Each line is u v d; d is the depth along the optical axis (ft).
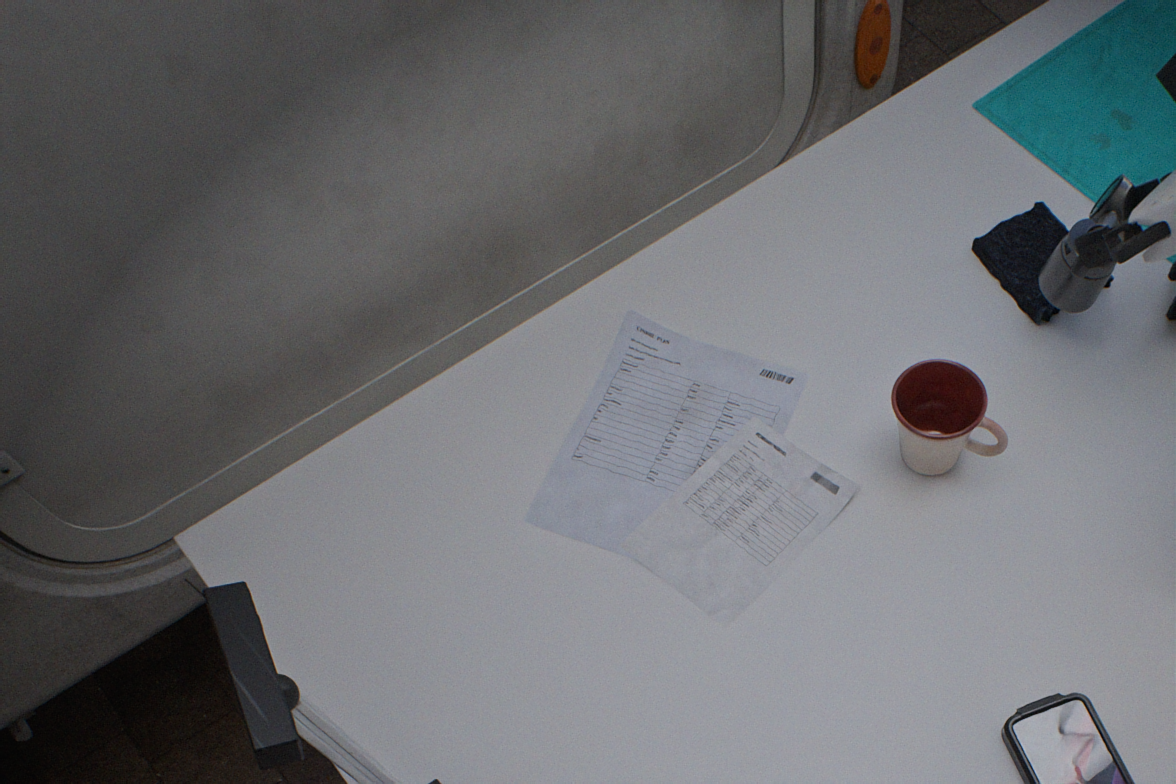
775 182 4.061
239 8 2.842
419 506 3.604
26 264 2.989
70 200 2.936
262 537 3.570
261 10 2.879
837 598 3.477
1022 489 3.607
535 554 3.540
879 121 4.158
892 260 3.933
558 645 3.430
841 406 3.723
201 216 3.194
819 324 3.840
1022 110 4.167
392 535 3.568
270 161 3.200
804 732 3.325
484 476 3.641
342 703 3.370
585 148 3.880
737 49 3.974
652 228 4.376
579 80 3.653
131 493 3.775
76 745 5.821
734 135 4.287
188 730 5.846
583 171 3.952
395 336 3.982
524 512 3.593
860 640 3.427
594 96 3.738
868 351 3.799
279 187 3.277
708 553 3.531
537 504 3.601
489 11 3.274
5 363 3.159
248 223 3.301
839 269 3.921
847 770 3.283
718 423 3.702
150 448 3.686
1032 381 3.751
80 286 3.127
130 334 3.333
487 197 3.776
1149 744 3.303
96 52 2.715
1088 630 3.432
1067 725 3.257
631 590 3.493
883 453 3.658
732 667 3.400
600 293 3.894
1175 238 3.010
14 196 2.843
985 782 3.266
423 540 3.561
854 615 3.456
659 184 4.233
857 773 3.279
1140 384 3.743
